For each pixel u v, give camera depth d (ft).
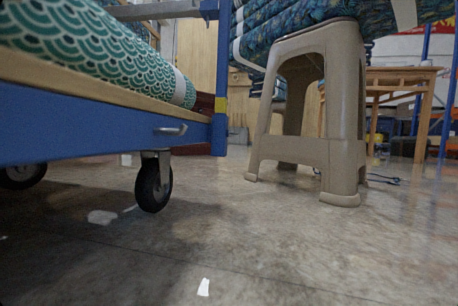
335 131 1.500
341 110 1.489
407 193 1.945
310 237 0.960
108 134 0.478
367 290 0.638
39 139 0.331
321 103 7.671
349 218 1.224
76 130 0.395
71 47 0.445
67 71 0.370
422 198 1.795
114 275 0.635
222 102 1.311
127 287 0.591
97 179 1.765
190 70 10.072
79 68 0.489
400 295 0.626
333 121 1.512
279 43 1.922
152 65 0.761
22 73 0.302
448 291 0.649
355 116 1.503
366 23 1.648
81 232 0.878
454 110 7.879
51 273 0.630
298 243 0.900
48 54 0.415
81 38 0.460
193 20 9.803
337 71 1.515
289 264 0.746
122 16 1.422
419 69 5.010
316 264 0.754
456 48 7.681
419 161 5.266
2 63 0.277
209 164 3.010
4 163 0.290
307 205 1.423
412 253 0.873
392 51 14.986
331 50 1.548
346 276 0.697
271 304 0.562
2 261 0.664
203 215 1.149
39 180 1.467
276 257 0.785
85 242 0.805
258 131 2.068
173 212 1.162
